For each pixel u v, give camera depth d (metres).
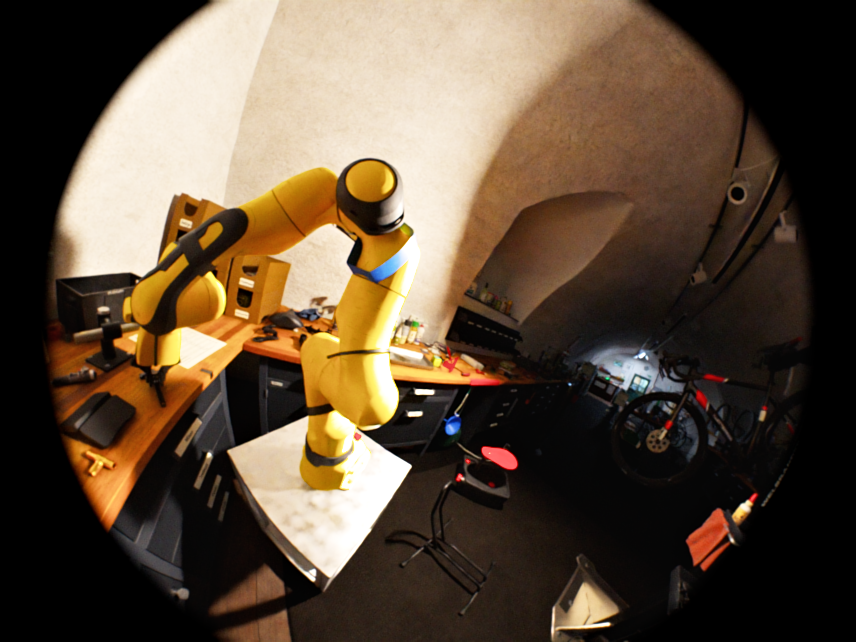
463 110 0.614
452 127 0.700
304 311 1.011
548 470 1.340
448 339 1.865
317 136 0.612
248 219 0.160
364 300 0.260
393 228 0.241
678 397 0.489
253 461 0.248
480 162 0.891
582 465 1.453
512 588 0.290
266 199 0.175
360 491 0.326
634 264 1.460
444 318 1.829
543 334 2.881
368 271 0.238
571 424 2.666
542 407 2.444
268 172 0.646
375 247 0.261
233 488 0.381
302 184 0.193
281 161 0.637
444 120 0.663
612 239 1.262
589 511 0.765
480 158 0.866
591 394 6.446
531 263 2.259
